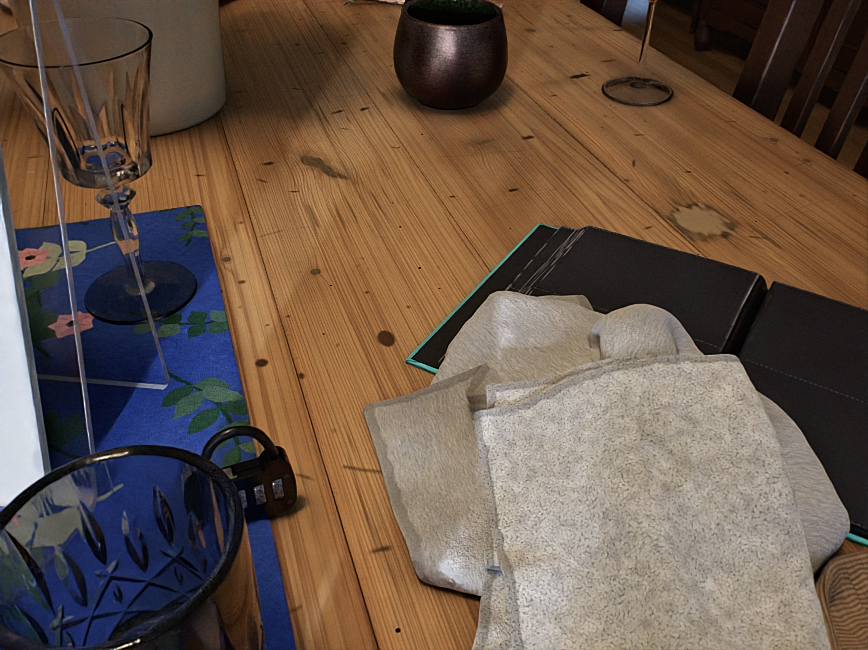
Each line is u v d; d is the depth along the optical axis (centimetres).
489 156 68.2
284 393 44.5
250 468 35.7
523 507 34.7
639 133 72.0
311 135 71.2
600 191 63.3
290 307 50.9
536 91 79.7
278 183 64.0
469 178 65.0
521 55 87.8
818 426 41.4
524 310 45.0
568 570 32.2
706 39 308.2
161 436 41.5
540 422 37.6
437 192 63.1
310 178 64.8
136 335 48.0
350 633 33.1
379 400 44.1
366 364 46.5
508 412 38.5
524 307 45.1
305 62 85.6
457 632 33.1
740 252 56.4
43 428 35.8
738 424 35.1
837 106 71.6
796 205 61.7
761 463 33.8
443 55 70.7
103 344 47.4
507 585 31.6
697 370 37.0
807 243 57.4
